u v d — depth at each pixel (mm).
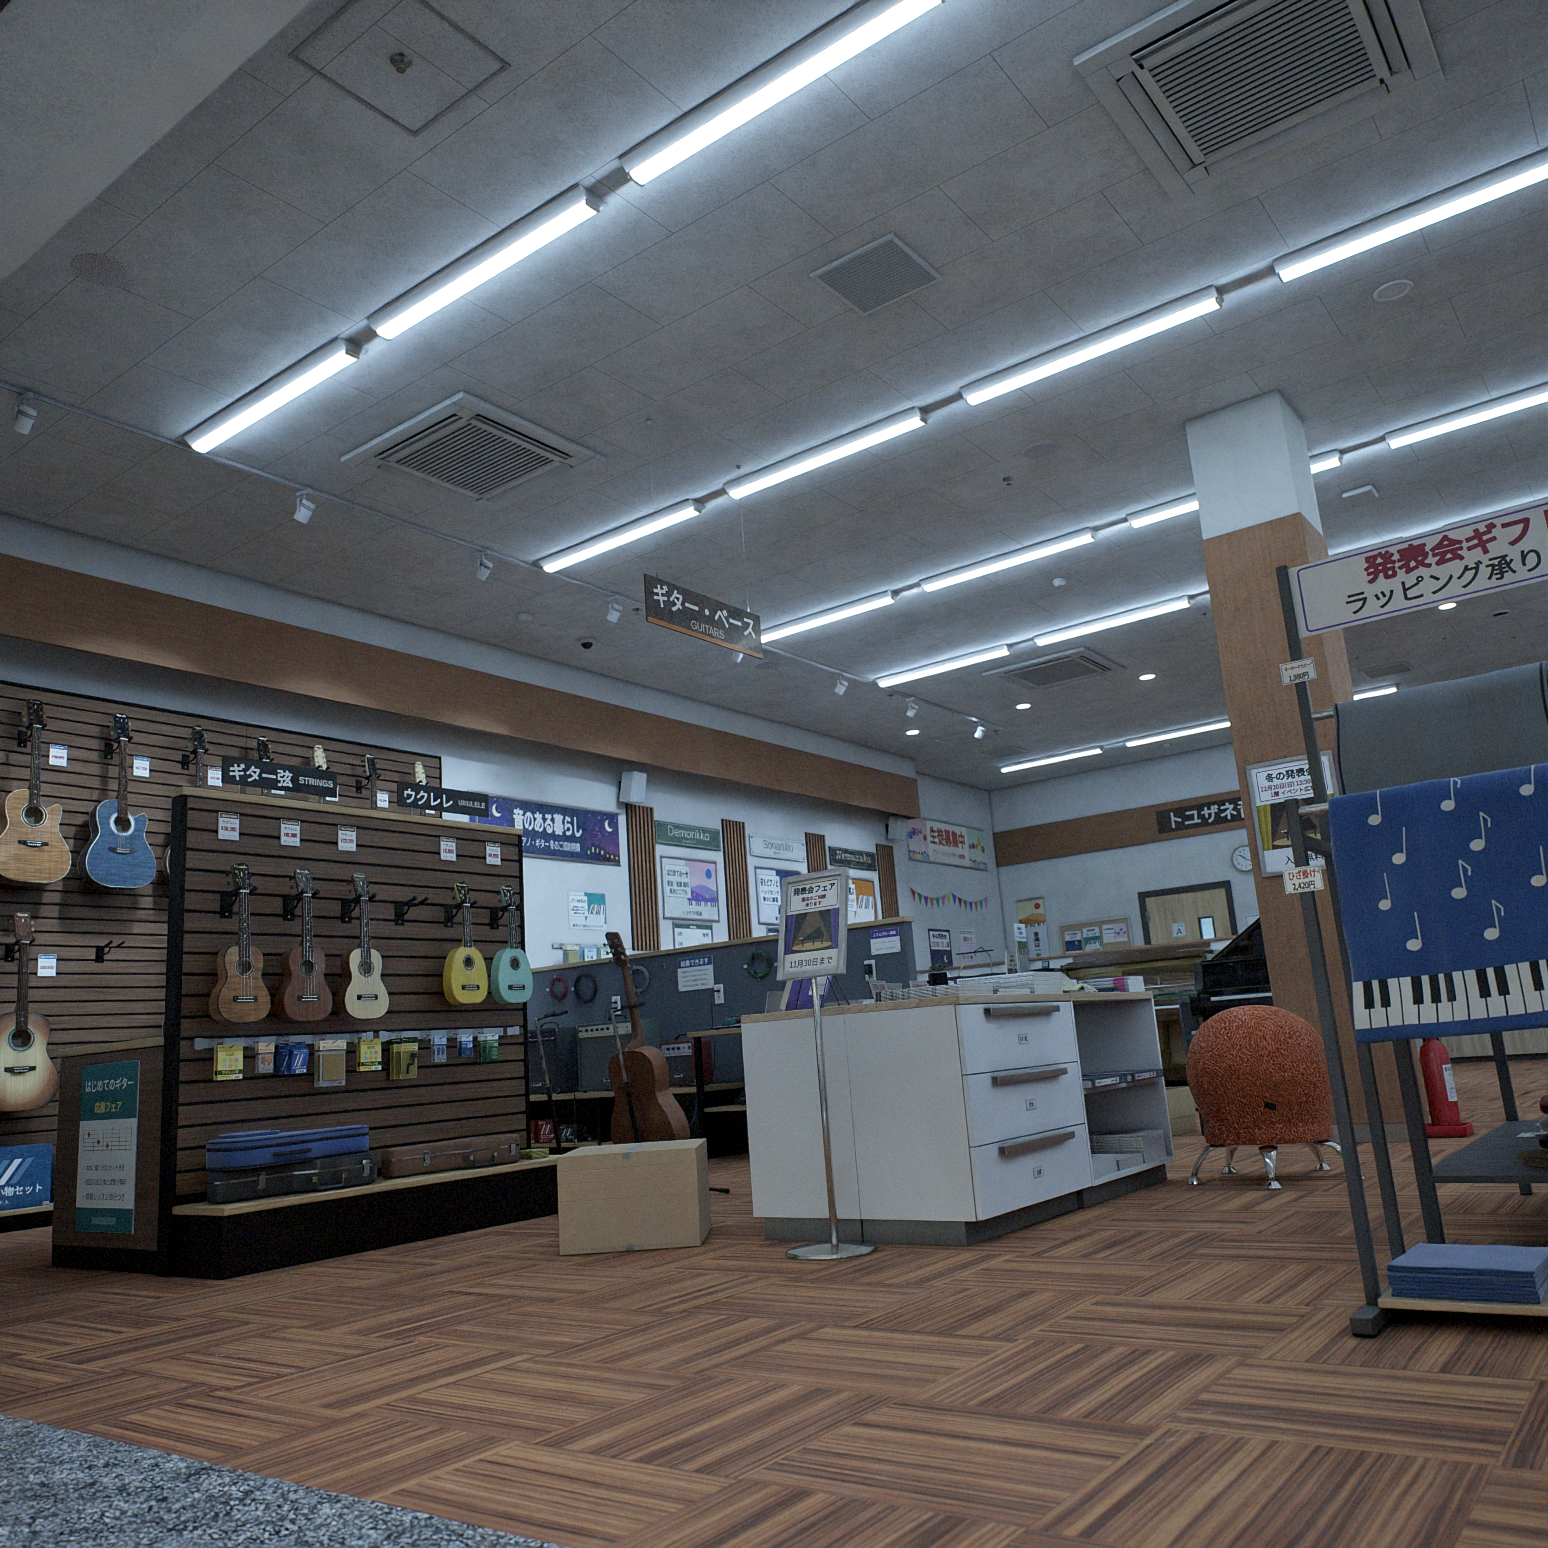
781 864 12511
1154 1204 4277
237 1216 4193
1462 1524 1475
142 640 7293
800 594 8897
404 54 3951
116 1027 7111
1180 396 6478
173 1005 4467
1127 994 4869
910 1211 3820
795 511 7521
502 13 3830
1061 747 14298
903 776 14053
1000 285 5405
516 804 9838
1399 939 2479
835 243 5041
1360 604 2875
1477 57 4299
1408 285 5615
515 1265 3965
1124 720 13252
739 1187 5803
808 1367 2425
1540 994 2326
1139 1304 2762
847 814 13654
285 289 5077
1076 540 8151
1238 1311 2628
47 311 5106
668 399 6139
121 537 7208
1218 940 12023
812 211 4839
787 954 4031
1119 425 6742
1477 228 5251
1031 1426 1961
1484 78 4399
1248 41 4138
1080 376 6207
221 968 4513
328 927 5011
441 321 5369
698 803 11651
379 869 5255
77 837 7125
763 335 5651
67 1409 2523
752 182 4653
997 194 4819
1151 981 12199
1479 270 5554
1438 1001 2430
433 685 8949
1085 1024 5211
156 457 6335
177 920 4527
